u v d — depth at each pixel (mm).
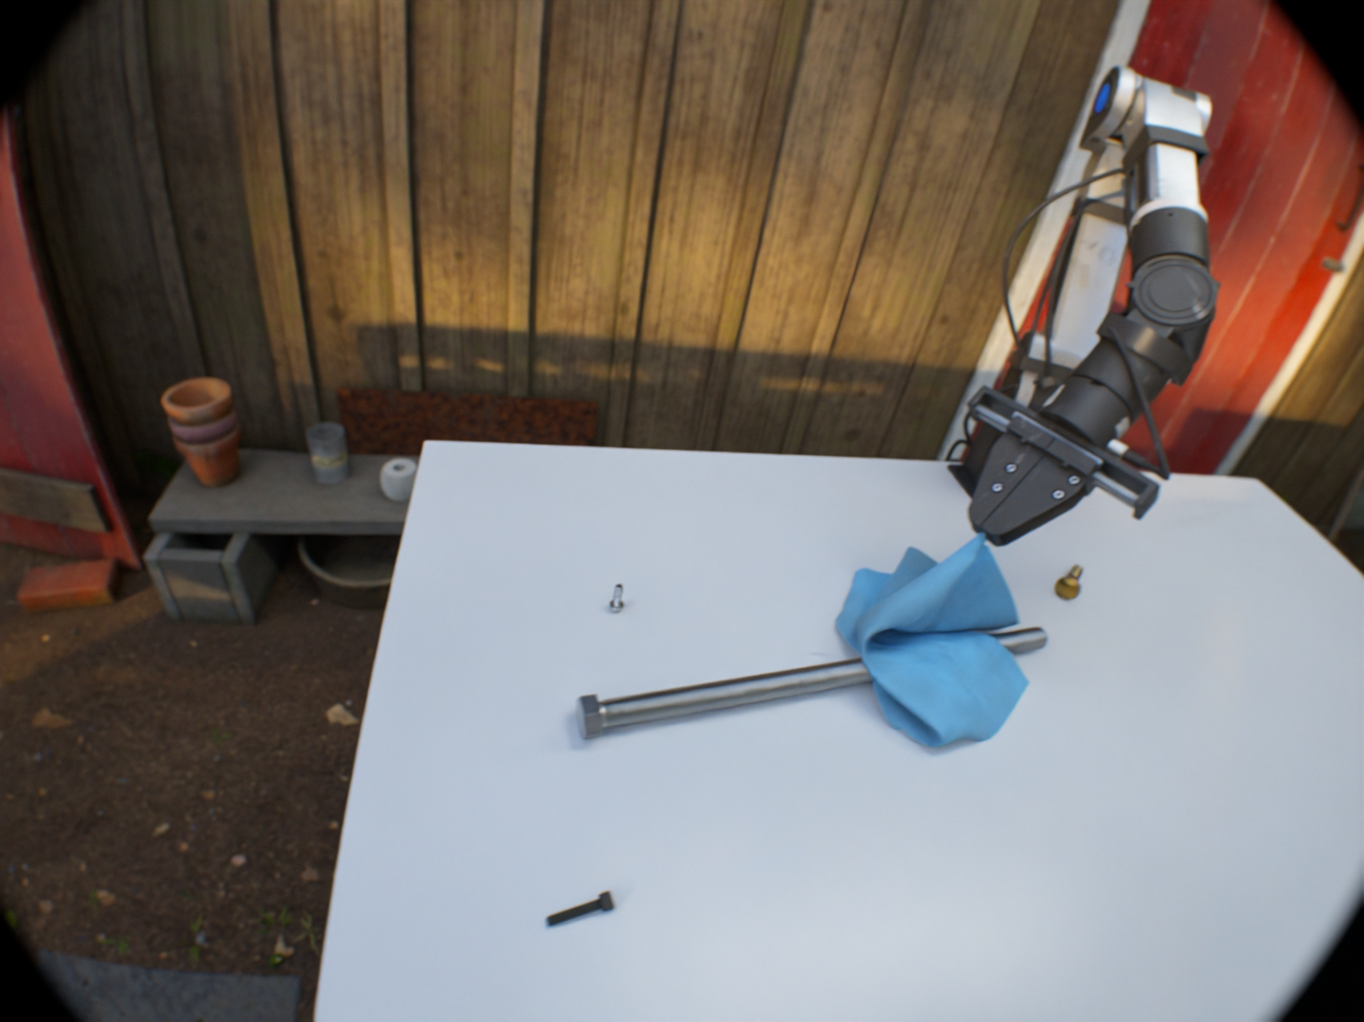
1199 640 604
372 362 1509
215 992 866
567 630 503
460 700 442
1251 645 609
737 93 1278
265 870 1024
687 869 378
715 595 556
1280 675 581
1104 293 633
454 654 470
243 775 1141
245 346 1433
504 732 429
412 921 332
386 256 1369
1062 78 1328
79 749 1105
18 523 1368
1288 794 470
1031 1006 337
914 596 483
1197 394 1924
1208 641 605
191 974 876
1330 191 1541
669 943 345
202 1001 851
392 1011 297
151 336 1377
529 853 371
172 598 1323
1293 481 2288
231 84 1118
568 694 459
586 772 416
